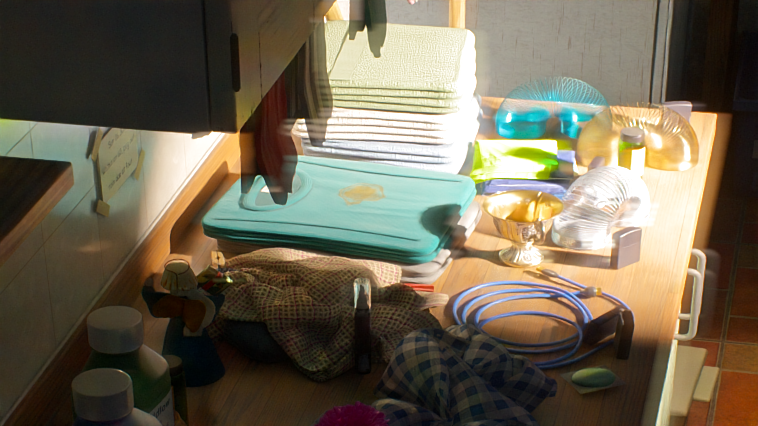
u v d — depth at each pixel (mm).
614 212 2444
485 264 2381
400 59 2619
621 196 2414
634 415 2068
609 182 2592
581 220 2465
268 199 2436
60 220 2057
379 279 2301
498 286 2330
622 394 2107
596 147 2683
